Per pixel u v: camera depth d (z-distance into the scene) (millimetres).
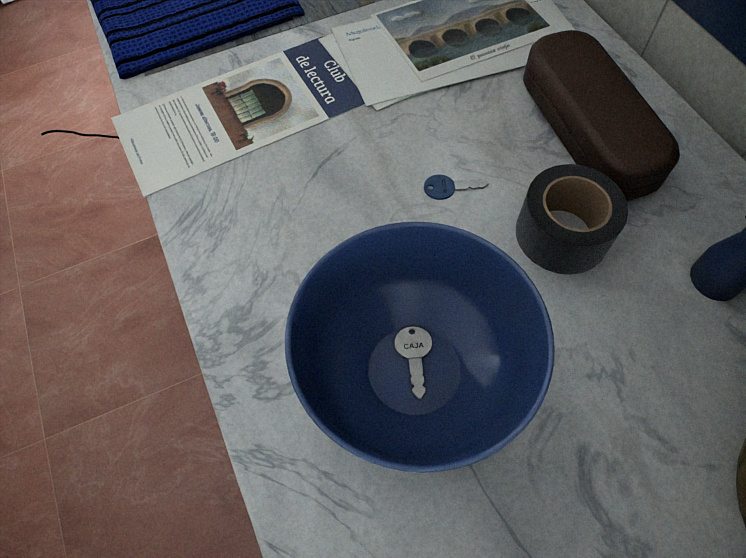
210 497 1091
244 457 348
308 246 420
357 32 528
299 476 341
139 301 1302
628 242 414
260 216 434
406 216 431
